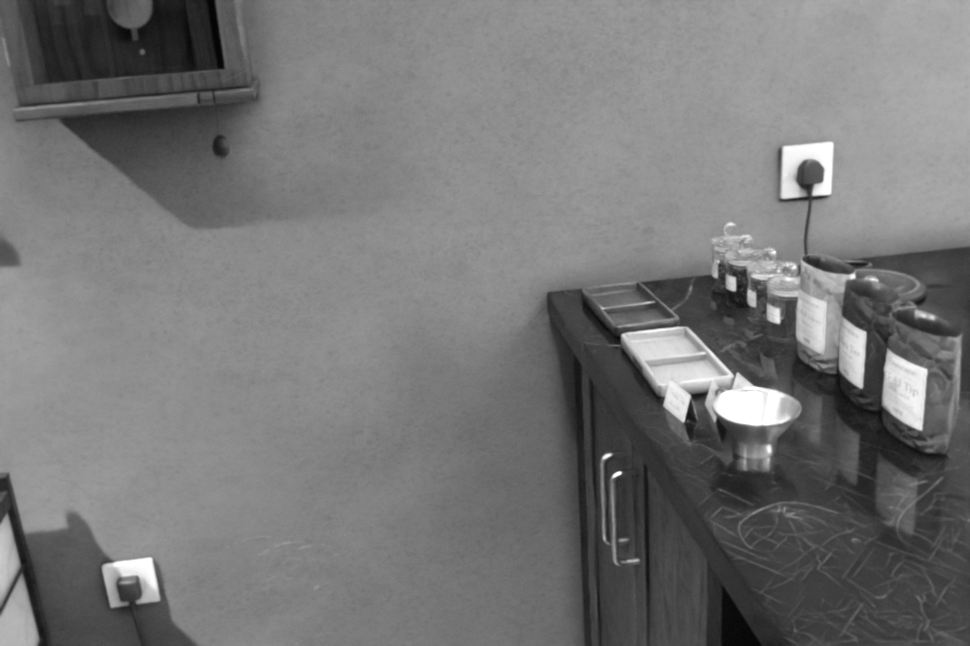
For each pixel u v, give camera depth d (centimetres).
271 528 178.7
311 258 164.1
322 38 153.4
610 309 156.9
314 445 174.7
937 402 107.6
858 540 95.8
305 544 180.6
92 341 163.6
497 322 172.0
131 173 156.0
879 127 170.1
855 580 90.0
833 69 165.8
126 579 175.2
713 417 121.9
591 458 170.0
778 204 172.1
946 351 105.6
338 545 181.6
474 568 187.0
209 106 154.4
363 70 155.8
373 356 170.9
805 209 173.1
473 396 175.8
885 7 163.7
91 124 152.9
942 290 158.6
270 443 173.5
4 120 151.0
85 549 175.1
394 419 175.2
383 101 157.7
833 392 126.6
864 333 118.3
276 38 152.5
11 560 162.0
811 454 112.1
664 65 161.8
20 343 162.1
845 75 166.4
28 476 169.5
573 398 178.6
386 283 167.2
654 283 171.4
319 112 156.9
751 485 106.7
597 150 164.8
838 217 174.4
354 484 178.1
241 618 183.7
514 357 174.5
